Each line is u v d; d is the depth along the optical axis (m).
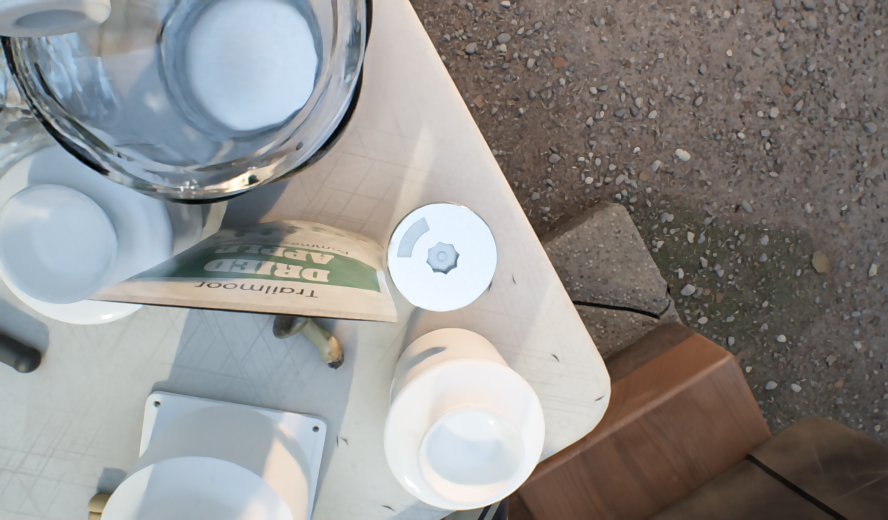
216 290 0.251
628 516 0.672
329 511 0.438
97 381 0.404
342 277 0.284
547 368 0.437
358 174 0.400
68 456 0.411
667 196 1.233
